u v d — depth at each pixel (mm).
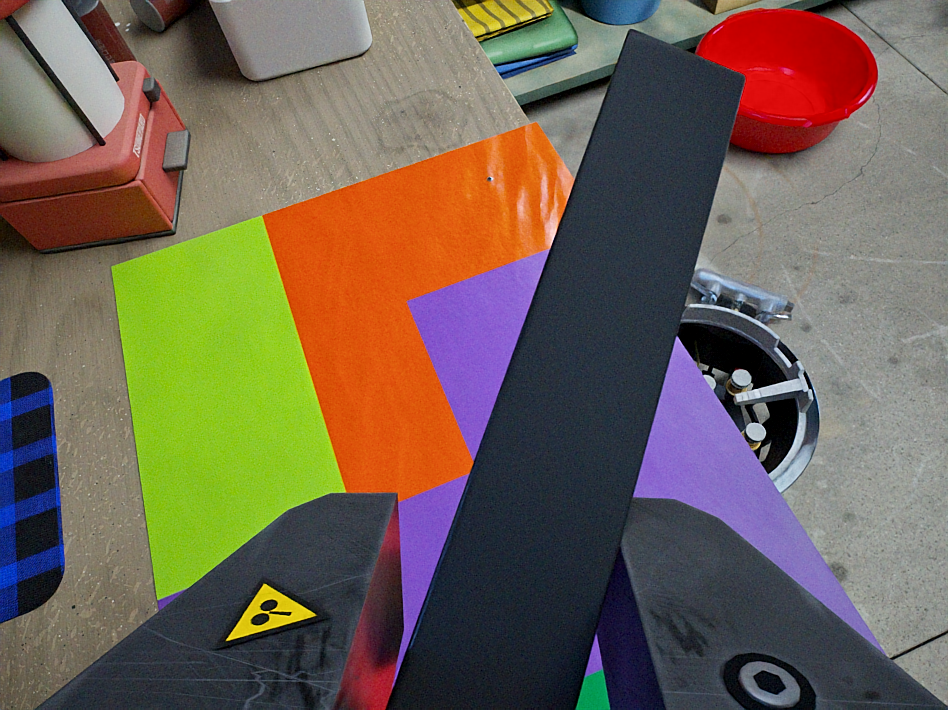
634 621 75
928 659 999
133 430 383
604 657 96
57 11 365
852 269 1351
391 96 510
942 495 1116
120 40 523
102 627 330
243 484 360
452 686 75
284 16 488
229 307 420
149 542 348
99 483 368
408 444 365
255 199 466
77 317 427
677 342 384
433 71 521
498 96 501
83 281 441
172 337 412
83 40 388
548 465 84
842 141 1525
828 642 69
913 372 1230
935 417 1184
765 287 1345
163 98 468
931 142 1503
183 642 68
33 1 348
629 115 101
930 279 1326
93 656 323
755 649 67
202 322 416
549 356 88
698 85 105
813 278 1347
